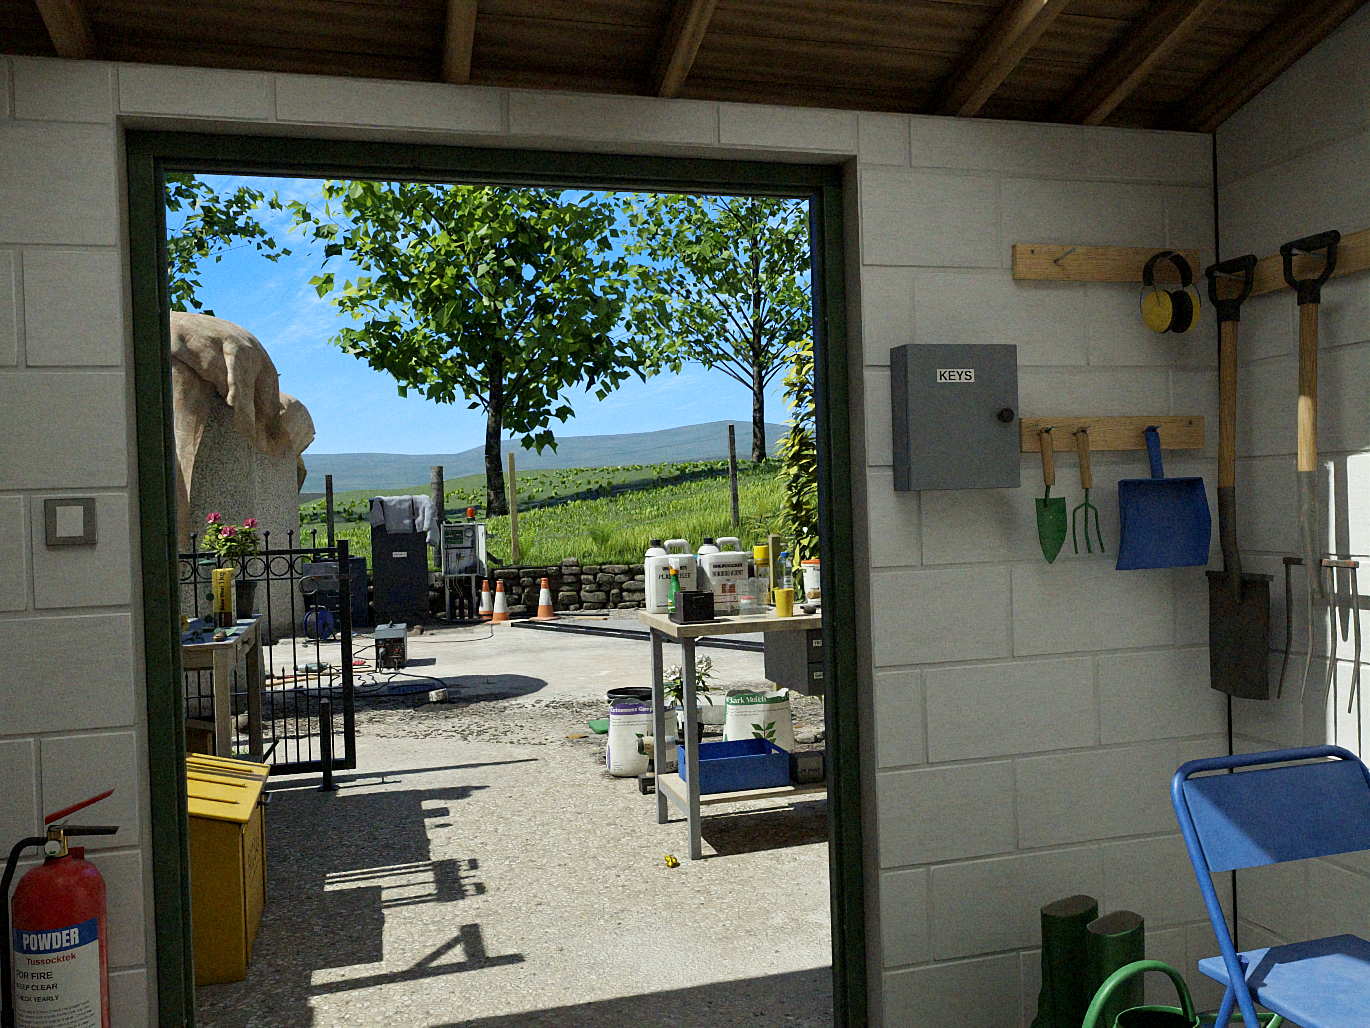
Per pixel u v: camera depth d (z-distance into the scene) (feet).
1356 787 6.787
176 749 7.288
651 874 12.784
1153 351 8.861
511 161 7.782
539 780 17.294
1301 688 8.360
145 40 7.205
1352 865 7.959
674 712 17.577
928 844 8.352
